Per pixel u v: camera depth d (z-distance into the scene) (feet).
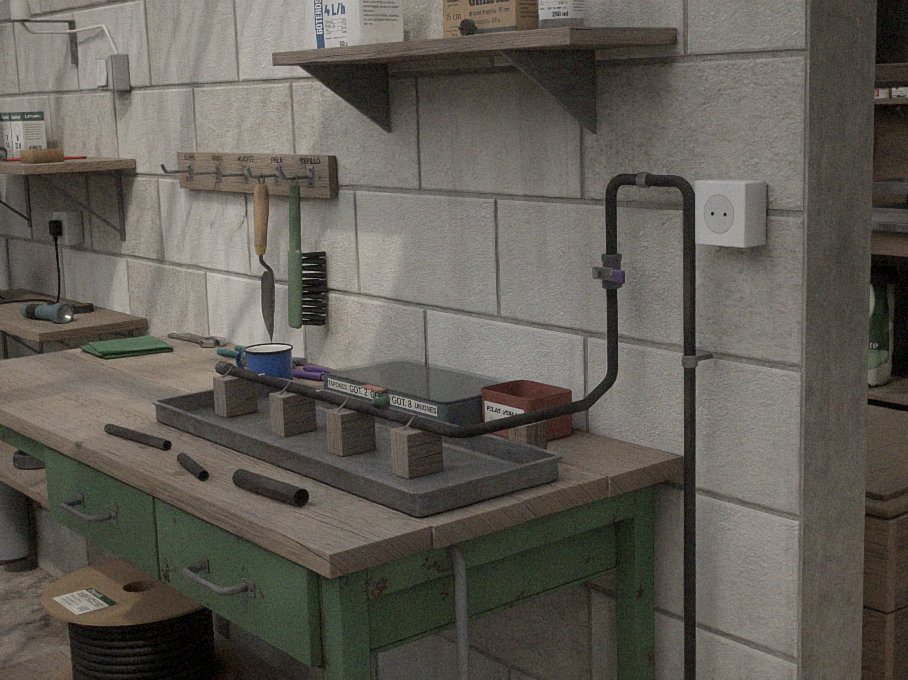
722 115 5.745
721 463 6.023
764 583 5.922
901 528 6.343
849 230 5.687
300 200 8.500
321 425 6.931
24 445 7.672
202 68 9.257
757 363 5.803
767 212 5.649
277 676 8.970
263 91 8.660
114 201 10.678
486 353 7.238
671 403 6.213
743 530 5.974
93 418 7.305
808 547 5.777
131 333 10.729
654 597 6.477
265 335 9.076
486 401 6.652
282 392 6.737
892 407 18.517
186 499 5.885
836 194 5.600
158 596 8.694
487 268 7.125
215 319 9.610
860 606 6.085
